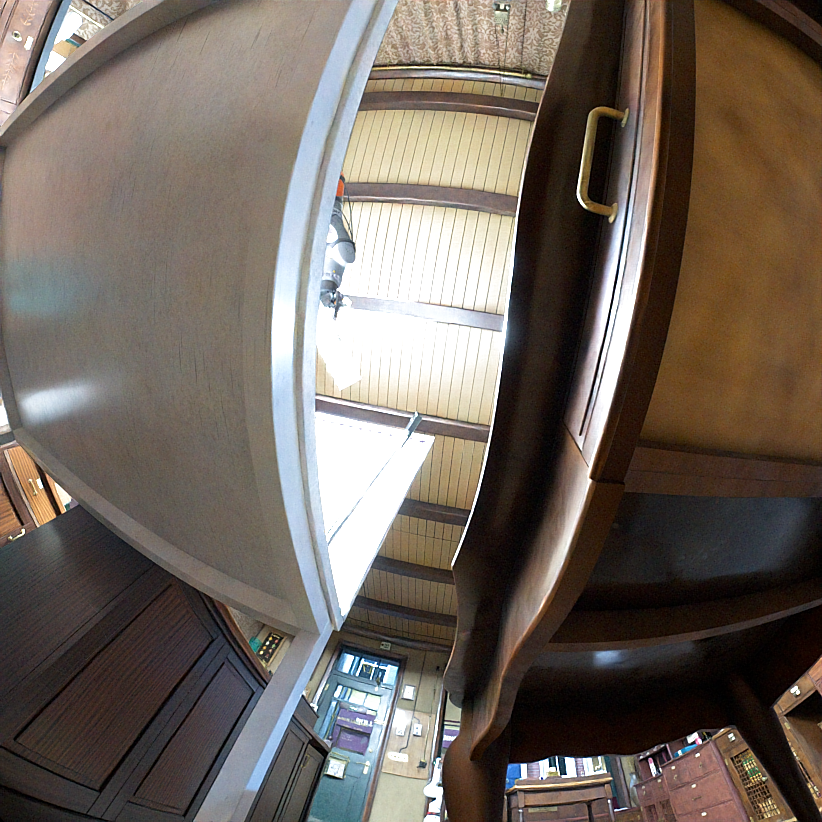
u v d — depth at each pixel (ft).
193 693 1.494
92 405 1.119
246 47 0.640
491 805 0.839
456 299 7.820
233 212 0.882
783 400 0.697
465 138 6.624
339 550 2.258
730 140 0.512
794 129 0.476
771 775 0.746
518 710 1.648
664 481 0.681
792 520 1.170
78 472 1.313
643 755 5.830
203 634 1.935
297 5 0.595
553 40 4.428
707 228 0.583
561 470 0.866
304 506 1.215
